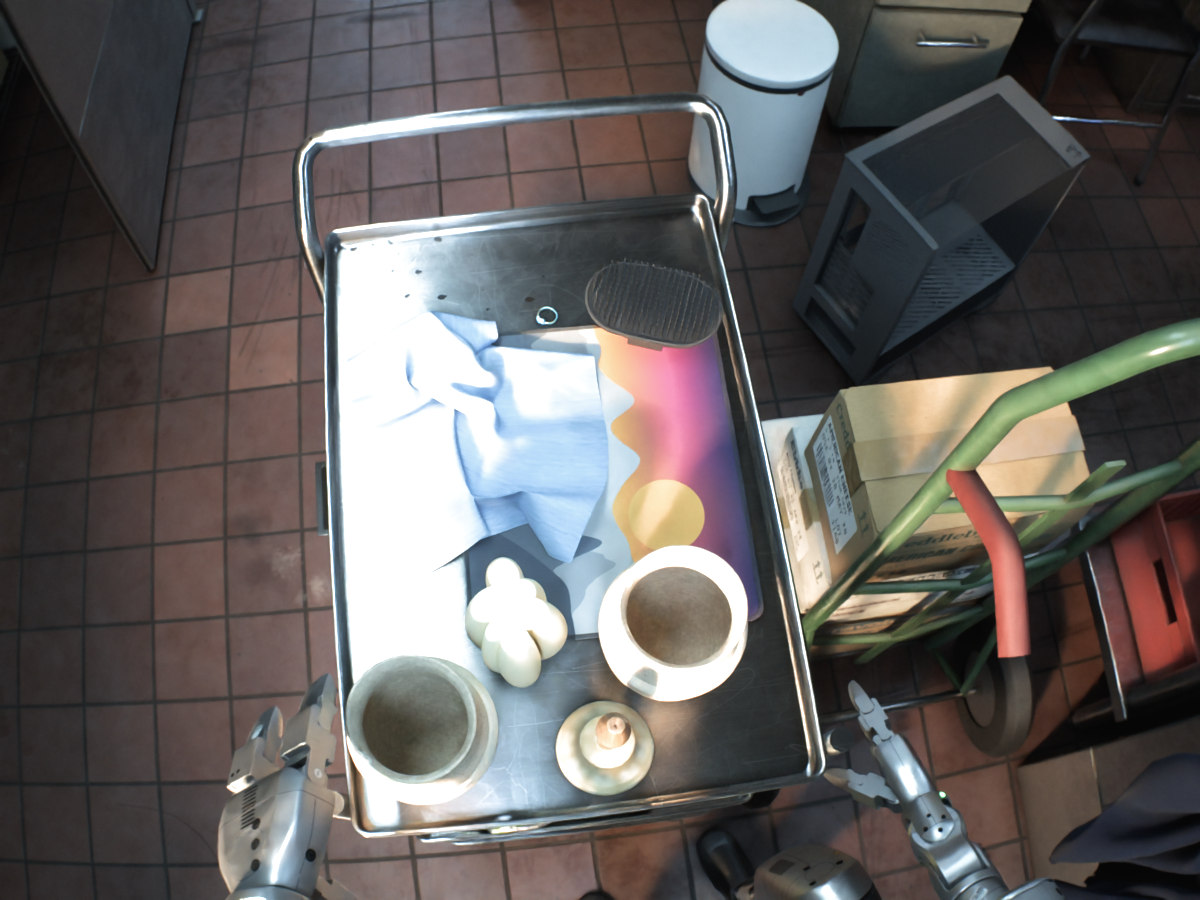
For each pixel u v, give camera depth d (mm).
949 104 1630
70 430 1902
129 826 1593
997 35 1922
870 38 1920
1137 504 1035
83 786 1616
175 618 1756
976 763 1682
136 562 1796
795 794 1662
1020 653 710
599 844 1623
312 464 1887
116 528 1822
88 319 2009
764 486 921
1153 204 2220
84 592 1767
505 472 916
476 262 1015
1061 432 1153
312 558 1813
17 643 1718
